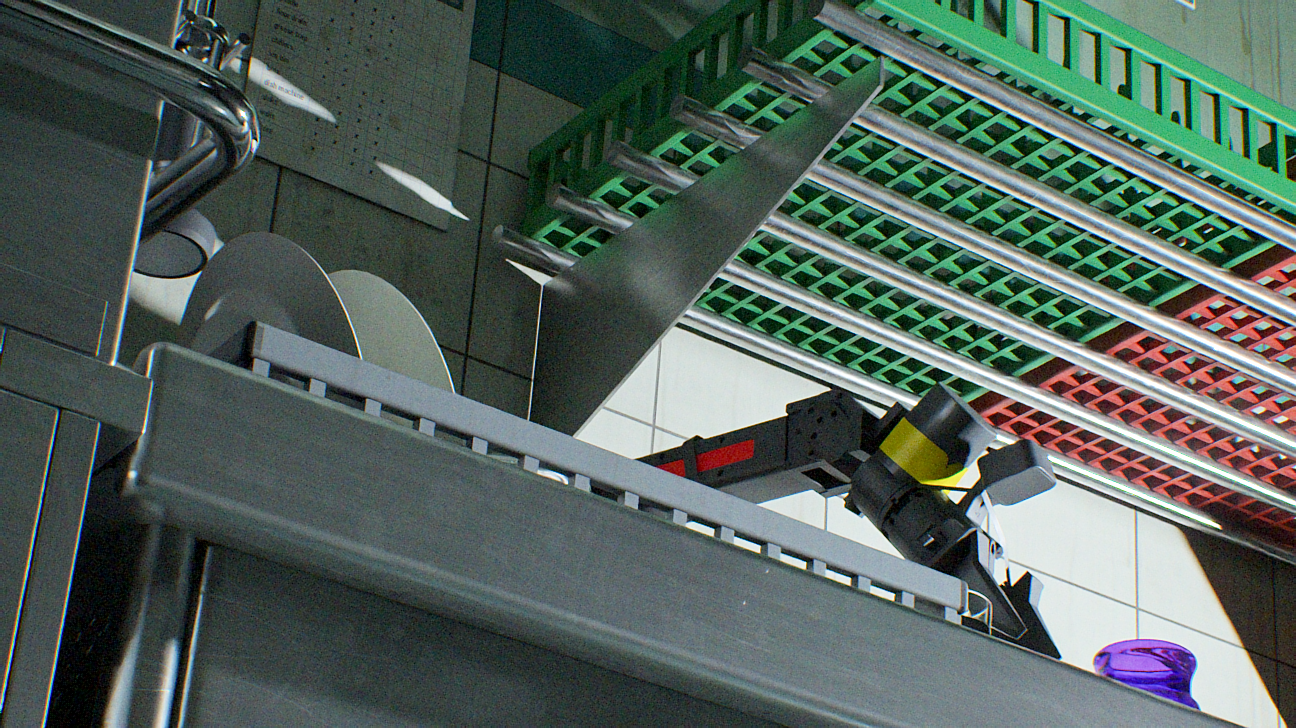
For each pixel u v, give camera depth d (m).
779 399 2.587
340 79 2.410
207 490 1.308
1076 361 2.527
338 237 2.352
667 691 1.521
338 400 1.511
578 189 2.383
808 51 2.165
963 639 1.565
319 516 1.339
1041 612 2.691
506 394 2.398
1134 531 2.813
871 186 2.299
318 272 1.530
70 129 1.329
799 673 1.484
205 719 1.347
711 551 1.478
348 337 1.509
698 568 1.469
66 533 1.237
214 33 1.917
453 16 2.514
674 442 2.492
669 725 1.514
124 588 1.356
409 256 2.390
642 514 1.461
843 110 2.129
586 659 1.491
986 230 2.391
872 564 1.640
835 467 2.109
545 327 2.431
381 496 1.365
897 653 1.531
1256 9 3.272
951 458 2.067
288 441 1.344
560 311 2.417
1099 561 2.766
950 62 2.130
